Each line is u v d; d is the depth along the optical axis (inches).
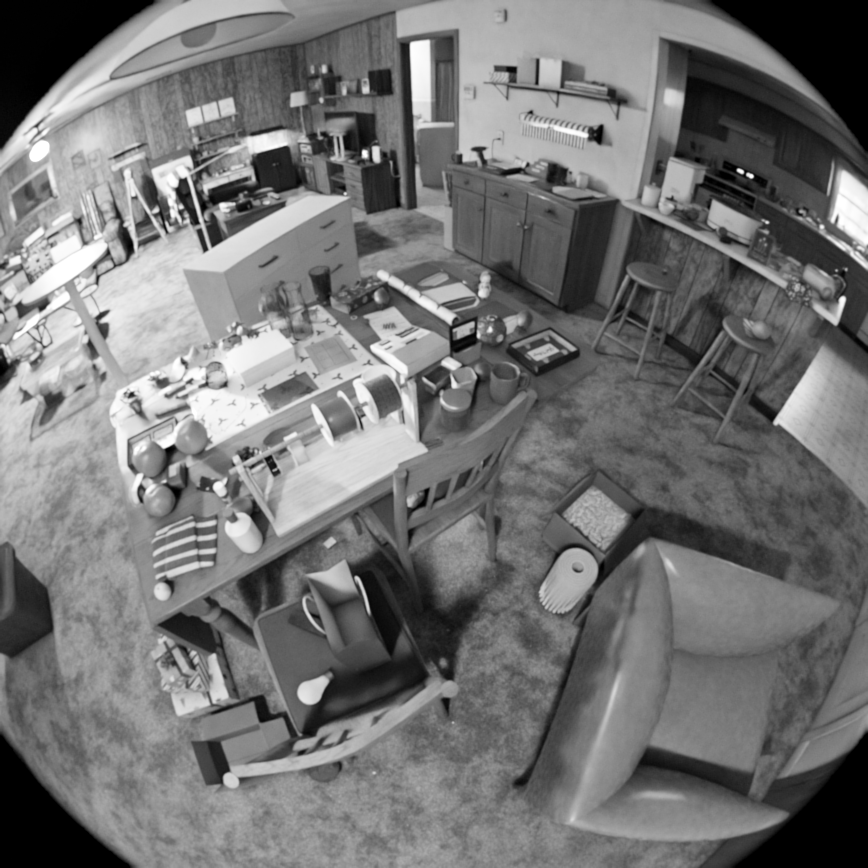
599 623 38.49
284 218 93.12
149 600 30.36
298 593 60.99
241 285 79.62
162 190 169.57
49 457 80.15
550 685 51.05
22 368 111.08
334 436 32.77
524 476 75.30
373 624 34.35
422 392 47.01
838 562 57.04
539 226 99.44
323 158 177.22
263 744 45.08
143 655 52.00
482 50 92.64
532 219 99.69
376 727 19.62
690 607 32.84
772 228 126.43
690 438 80.49
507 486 73.95
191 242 169.96
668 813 19.45
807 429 81.73
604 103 77.13
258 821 37.22
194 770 40.98
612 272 106.56
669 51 57.97
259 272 83.13
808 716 38.87
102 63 45.75
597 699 28.53
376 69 134.00
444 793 41.66
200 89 149.01
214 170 189.74
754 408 86.60
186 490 38.39
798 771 28.75
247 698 49.53
